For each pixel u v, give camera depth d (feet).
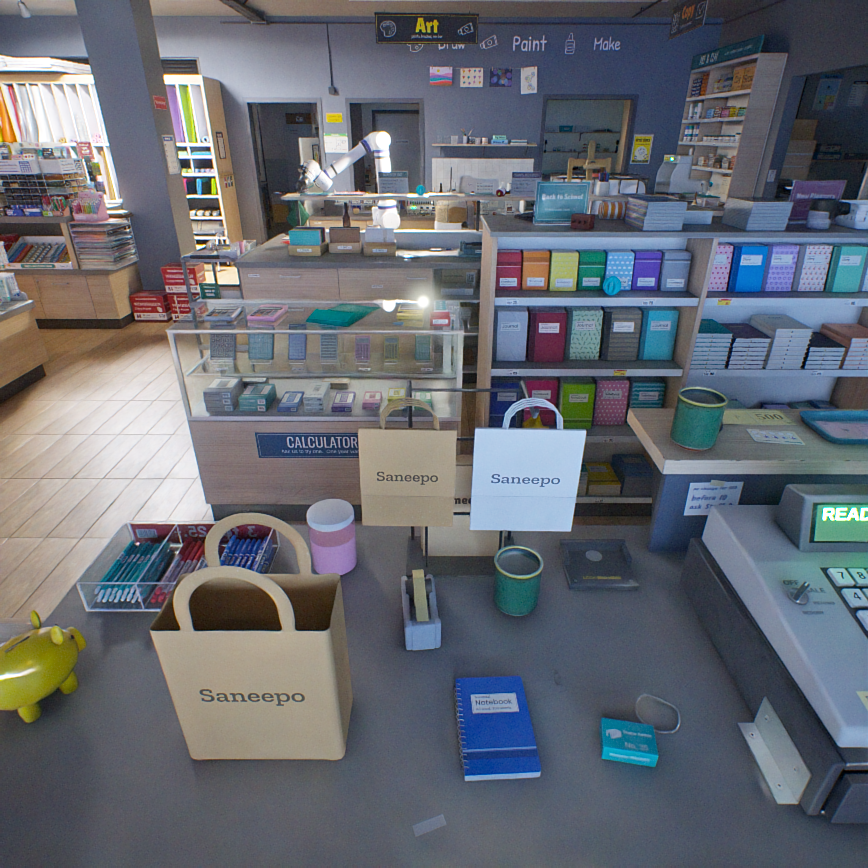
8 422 11.983
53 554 8.217
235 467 8.462
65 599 3.359
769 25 20.630
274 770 2.458
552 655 3.006
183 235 18.291
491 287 7.227
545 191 7.320
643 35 24.183
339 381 8.992
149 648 3.040
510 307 7.996
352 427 8.147
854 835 2.235
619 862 2.150
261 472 8.503
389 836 2.227
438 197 13.163
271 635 2.141
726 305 7.367
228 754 2.478
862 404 8.126
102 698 2.770
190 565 3.522
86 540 8.503
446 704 2.745
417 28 18.003
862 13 16.135
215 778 2.427
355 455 8.364
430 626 2.956
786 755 2.401
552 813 2.305
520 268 7.563
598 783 2.412
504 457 3.077
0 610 7.248
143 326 18.015
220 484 8.603
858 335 7.714
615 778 2.431
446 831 2.244
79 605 3.316
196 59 24.703
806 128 20.332
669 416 3.852
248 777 2.431
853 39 16.480
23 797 2.355
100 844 2.200
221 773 2.446
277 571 3.579
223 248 14.318
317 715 2.360
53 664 2.631
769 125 20.503
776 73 19.756
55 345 16.371
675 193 24.531
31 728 2.629
